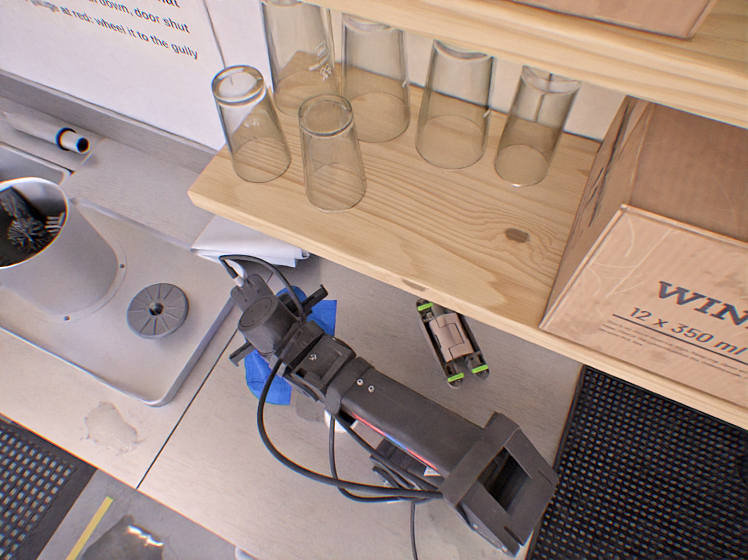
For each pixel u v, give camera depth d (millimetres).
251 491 851
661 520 812
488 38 274
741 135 361
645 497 823
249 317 652
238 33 754
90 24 883
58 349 968
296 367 630
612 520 813
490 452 460
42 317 996
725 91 244
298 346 632
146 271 1041
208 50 803
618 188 376
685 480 837
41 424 911
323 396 598
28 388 942
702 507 812
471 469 454
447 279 551
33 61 1093
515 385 921
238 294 698
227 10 726
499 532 467
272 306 642
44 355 970
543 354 946
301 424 899
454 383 894
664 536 794
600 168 518
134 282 1030
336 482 448
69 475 1727
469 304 537
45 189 933
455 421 499
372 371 579
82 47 966
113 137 1198
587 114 614
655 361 476
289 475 861
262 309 650
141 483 862
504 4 262
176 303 964
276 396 919
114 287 1022
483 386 922
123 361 954
